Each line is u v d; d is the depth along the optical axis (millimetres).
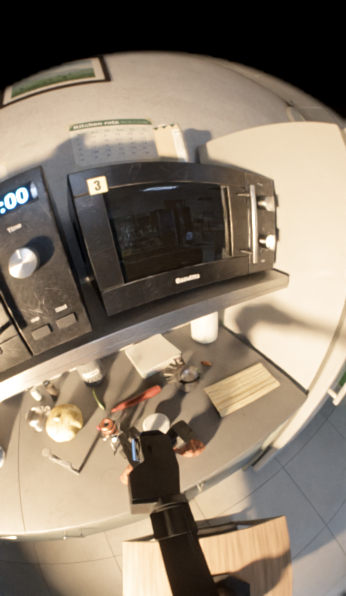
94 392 659
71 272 234
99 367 669
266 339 630
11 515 319
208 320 690
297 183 228
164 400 590
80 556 723
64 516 339
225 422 490
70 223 479
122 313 359
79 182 179
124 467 442
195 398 574
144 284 318
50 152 286
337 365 361
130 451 360
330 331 358
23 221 163
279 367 609
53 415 509
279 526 290
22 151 234
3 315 218
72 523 325
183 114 285
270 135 166
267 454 829
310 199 229
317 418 1167
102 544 810
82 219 217
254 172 312
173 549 119
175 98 211
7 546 659
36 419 543
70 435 486
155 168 199
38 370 286
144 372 659
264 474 1006
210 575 83
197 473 400
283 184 266
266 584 153
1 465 449
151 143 372
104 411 594
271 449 785
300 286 405
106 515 344
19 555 624
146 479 192
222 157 357
